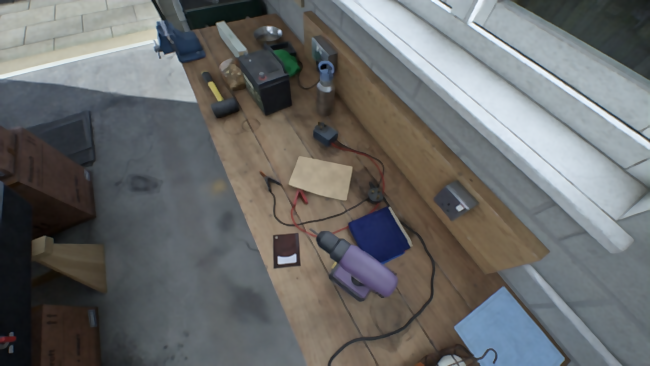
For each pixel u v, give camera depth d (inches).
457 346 22.91
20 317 35.06
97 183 69.17
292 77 43.23
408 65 24.77
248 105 39.06
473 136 23.46
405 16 28.91
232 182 31.68
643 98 16.67
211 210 66.99
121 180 70.11
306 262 27.04
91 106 84.19
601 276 18.39
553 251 21.03
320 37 37.48
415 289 26.22
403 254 28.11
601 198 17.04
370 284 18.29
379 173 33.73
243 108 38.66
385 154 35.50
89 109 83.45
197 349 50.85
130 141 77.40
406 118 28.41
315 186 31.71
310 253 27.57
